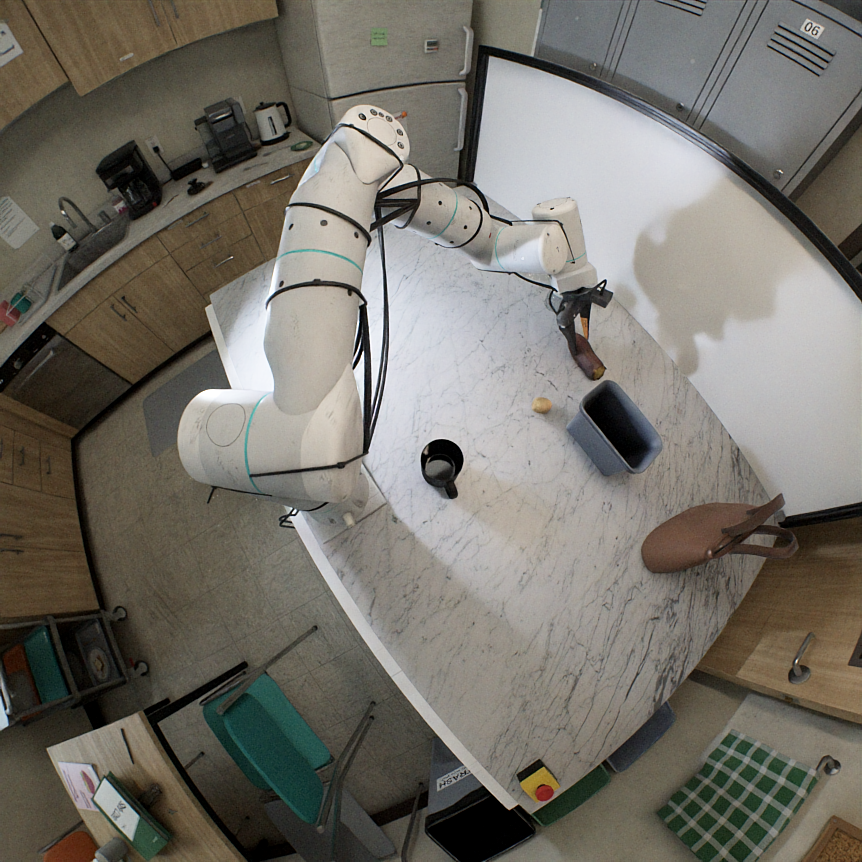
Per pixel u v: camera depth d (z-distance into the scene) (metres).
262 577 1.361
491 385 0.795
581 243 0.548
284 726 0.797
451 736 0.519
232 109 0.894
